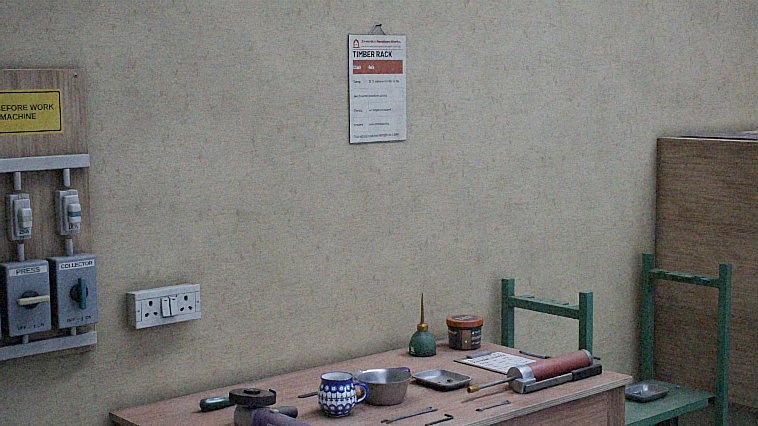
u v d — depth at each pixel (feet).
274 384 9.903
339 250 10.589
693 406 12.566
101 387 9.130
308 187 10.297
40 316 8.483
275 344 10.205
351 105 10.519
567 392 9.558
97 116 8.913
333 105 10.403
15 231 8.364
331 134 10.416
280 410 8.791
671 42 13.601
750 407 12.933
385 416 8.950
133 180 9.160
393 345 11.124
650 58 13.365
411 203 11.121
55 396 8.881
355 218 10.681
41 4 8.545
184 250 9.519
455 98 11.386
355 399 8.972
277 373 10.246
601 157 12.936
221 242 9.747
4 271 8.306
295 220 10.234
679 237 13.453
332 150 10.439
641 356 13.548
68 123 8.692
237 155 9.779
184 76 9.381
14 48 8.440
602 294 13.153
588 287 12.979
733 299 12.979
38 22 8.542
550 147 12.363
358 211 10.698
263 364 10.138
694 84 13.971
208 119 9.563
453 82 11.350
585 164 12.765
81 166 8.701
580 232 12.807
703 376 13.368
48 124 8.587
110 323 9.134
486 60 11.622
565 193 12.586
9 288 8.311
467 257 11.682
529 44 12.014
